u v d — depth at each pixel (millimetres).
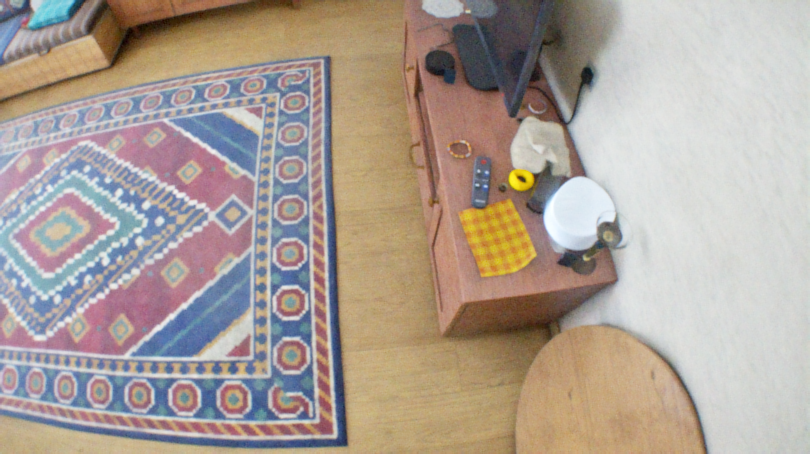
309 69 2134
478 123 1267
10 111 2083
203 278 1595
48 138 1946
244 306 1549
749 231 568
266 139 1916
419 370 1461
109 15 2068
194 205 1749
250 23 2353
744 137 560
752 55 503
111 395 1341
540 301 1148
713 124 638
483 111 1291
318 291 1587
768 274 522
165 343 1461
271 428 1340
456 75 1364
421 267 1646
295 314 1542
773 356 495
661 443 735
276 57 2193
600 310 1149
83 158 1871
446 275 1305
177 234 1682
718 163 638
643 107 863
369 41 2255
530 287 1028
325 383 1426
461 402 1407
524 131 1256
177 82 2112
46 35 1819
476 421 1374
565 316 1400
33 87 2096
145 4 2082
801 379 424
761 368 521
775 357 490
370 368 1462
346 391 1420
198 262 1626
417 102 1648
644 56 821
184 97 2054
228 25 2351
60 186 1789
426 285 1612
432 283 1616
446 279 1310
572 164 1207
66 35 1843
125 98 2068
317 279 1609
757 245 549
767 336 515
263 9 2422
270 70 2135
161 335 1475
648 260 902
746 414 540
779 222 495
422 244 1691
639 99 874
